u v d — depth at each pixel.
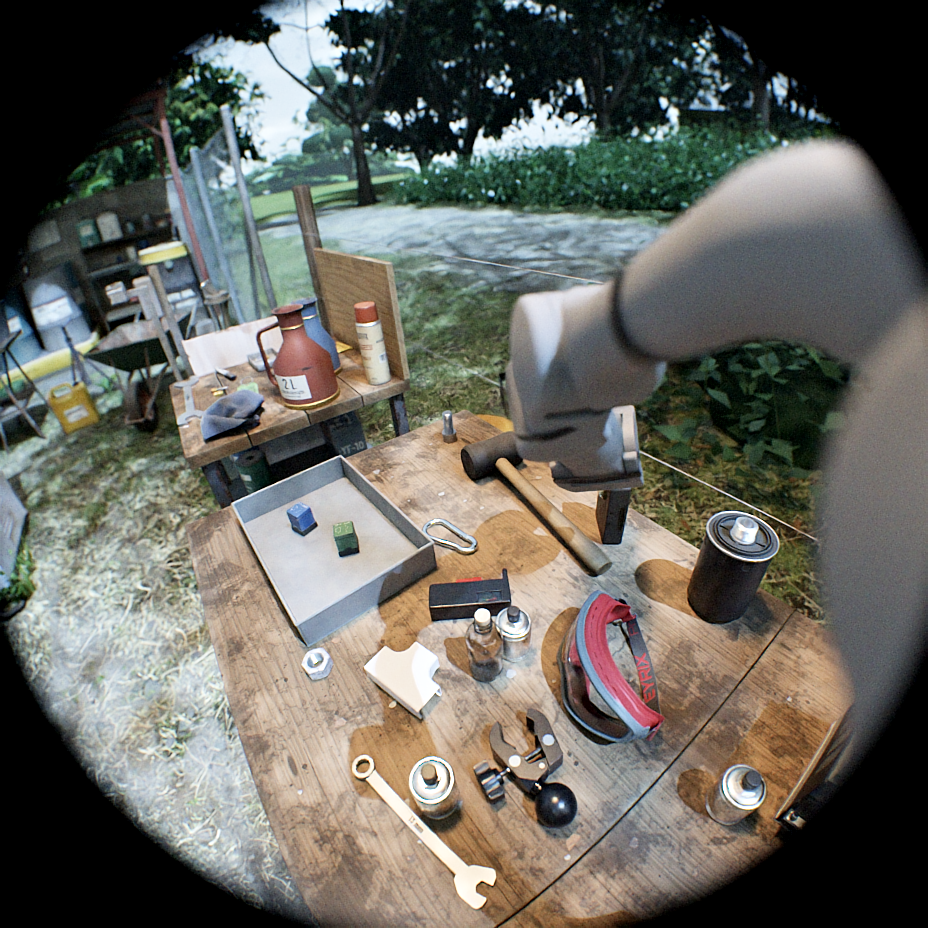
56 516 2.142
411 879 0.323
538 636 0.518
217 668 1.394
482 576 0.600
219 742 1.184
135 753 1.135
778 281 0.085
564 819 0.334
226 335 1.327
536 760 0.402
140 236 5.289
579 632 0.439
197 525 0.727
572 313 0.198
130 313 5.196
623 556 0.612
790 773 0.358
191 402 1.144
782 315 0.090
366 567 0.624
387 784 0.388
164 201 5.283
